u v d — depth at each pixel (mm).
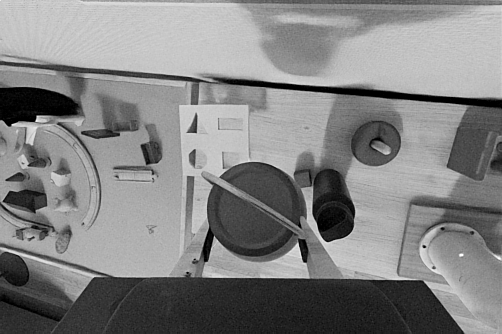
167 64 495
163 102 774
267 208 116
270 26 190
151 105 787
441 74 309
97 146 868
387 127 552
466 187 567
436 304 74
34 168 961
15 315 1754
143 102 791
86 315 72
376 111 581
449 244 529
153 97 779
